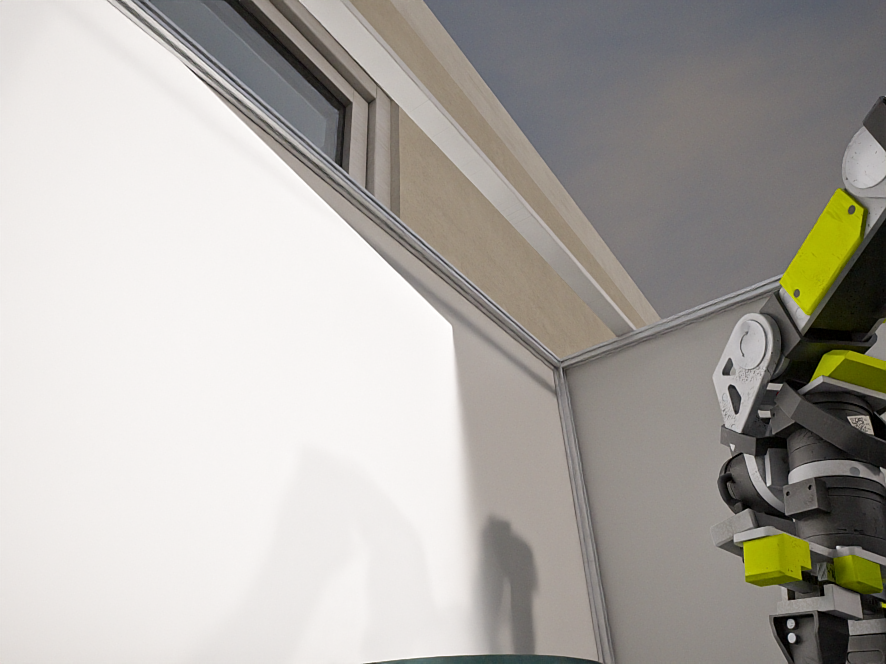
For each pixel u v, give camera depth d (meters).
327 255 0.791
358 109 1.311
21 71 0.523
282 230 0.736
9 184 0.480
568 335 1.813
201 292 0.601
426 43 1.697
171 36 0.671
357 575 0.633
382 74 0.743
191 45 0.693
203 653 0.472
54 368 0.458
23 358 0.442
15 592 0.386
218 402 0.570
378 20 1.470
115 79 0.607
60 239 0.499
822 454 0.413
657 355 1.183
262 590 0.535
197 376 0.562
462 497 0.842
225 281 0.632
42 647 0.387
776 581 0.354
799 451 0.428
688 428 1.088
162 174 0.614
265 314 0.662
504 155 1.925
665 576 1.006
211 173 0.672
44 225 0.492
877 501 0.392
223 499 0.537
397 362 0.833
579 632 0.973
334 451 0.672
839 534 0.383
